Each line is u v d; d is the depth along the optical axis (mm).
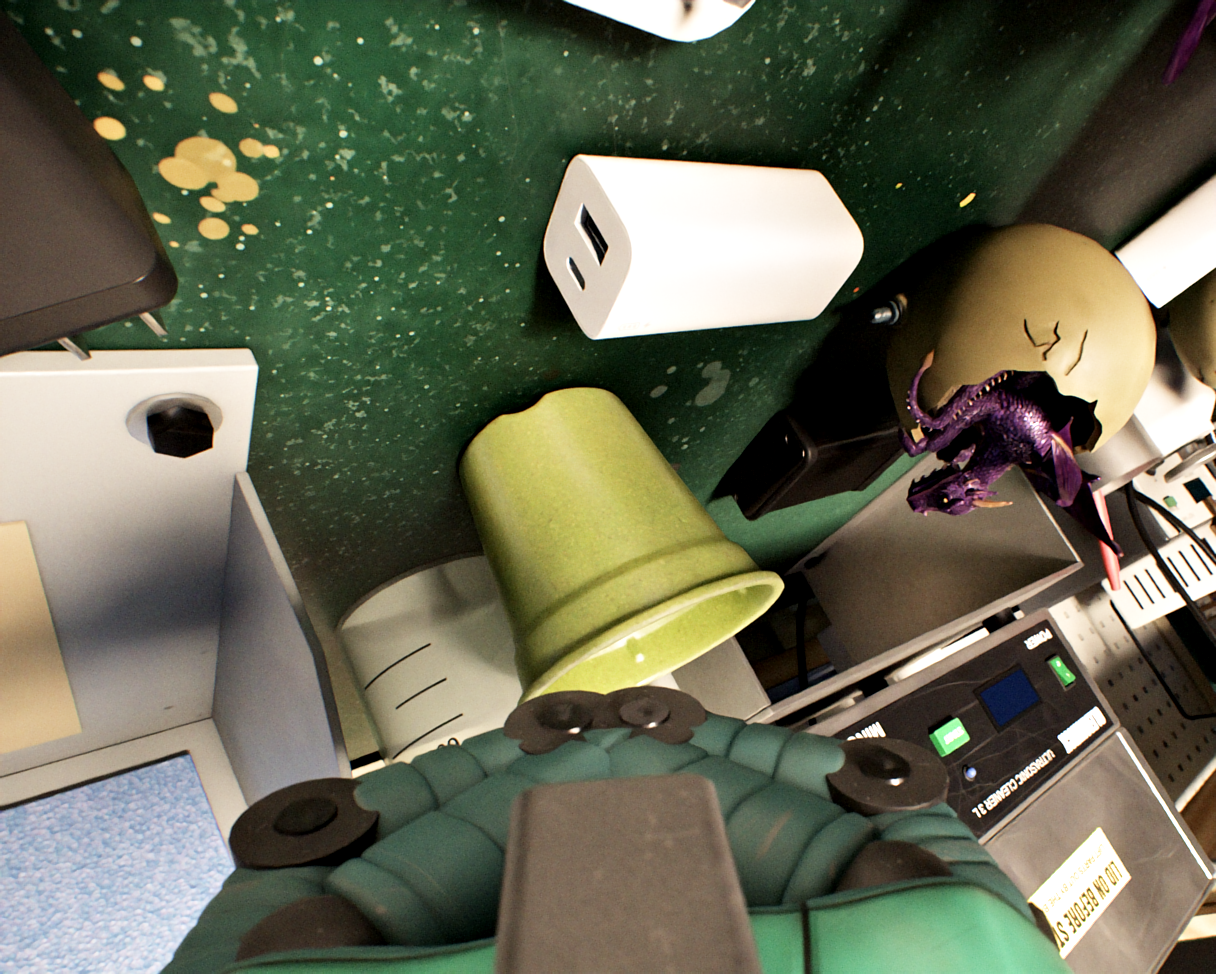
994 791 390
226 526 217
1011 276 250
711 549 231
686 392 291
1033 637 472
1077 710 461
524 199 173
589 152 170
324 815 90
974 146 237
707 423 324
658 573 219
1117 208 327
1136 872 423
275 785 266
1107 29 218
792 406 351
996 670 437
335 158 143
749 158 196
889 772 101
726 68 168
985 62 206
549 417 239
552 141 163
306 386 192
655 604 215
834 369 337
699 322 195
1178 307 420
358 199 153
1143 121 273
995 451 296
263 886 81
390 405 215
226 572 236
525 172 167
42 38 109
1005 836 382
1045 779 416
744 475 374
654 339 249
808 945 67
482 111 149
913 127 215
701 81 167
